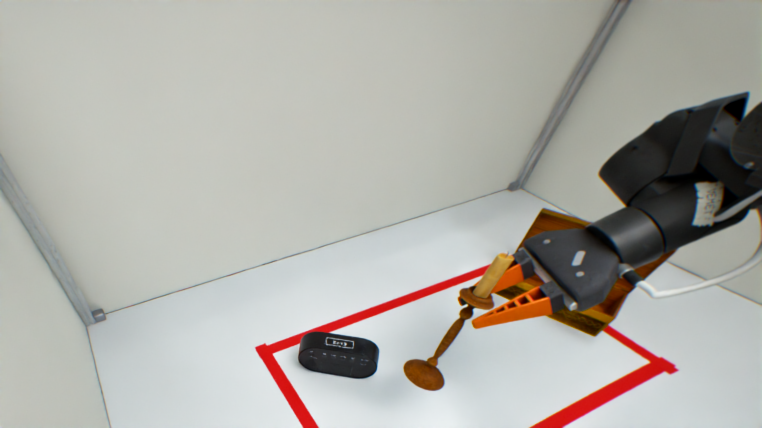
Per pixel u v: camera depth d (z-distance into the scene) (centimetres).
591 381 63.1
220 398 61.8
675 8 71.0
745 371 64.2
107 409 60.7
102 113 51.0
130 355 67.7
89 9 44.0
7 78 45.1
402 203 88.9
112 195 59.0
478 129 82.8
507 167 96.4
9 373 30.0
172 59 50.2
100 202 59.0
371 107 67.7
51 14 43.1
